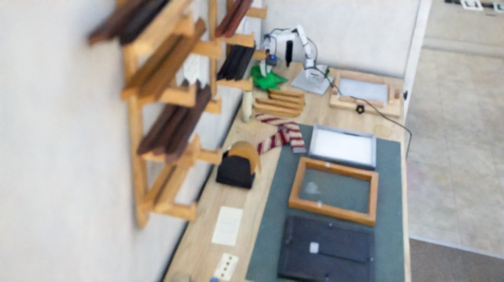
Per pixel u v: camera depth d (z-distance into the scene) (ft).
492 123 13.583
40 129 2.734
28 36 2.537
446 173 11.837
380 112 7.554
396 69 8.504
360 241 5.500
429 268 9.604
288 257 5.261
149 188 4.429
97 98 3.287
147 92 3.430
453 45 16.695
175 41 4.065
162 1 3.369
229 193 6.055
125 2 3.299
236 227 5.626
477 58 16.481
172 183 4.246
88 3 3.034
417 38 8.160
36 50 2.611
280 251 5.384
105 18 3.254
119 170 3.767
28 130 2.636
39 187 2.802
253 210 5.854
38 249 2.886
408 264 5.379
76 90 3.027
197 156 4.761
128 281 4.271
